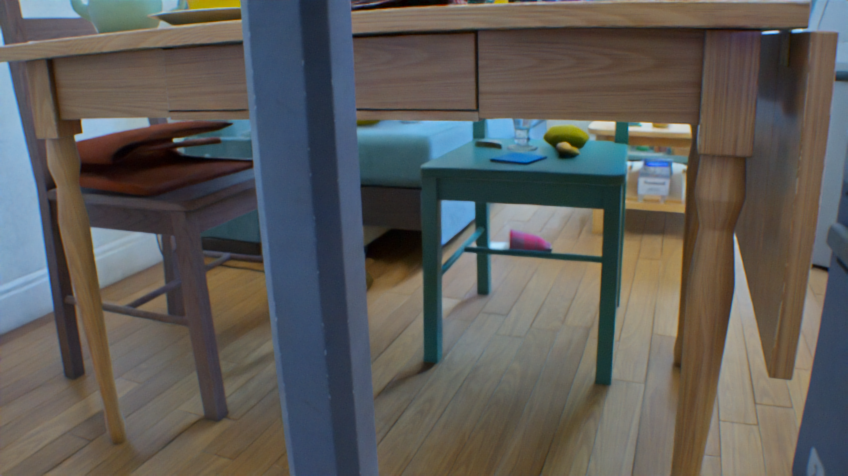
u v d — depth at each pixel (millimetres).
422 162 1999
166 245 1714
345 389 370
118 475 1109
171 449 1189
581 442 1178
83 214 1078
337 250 347
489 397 1348
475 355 1532
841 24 1844
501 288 1935
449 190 1390
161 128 1374
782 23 564
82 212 1076
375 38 768
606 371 1364
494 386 1390
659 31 653
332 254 346
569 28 687
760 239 815
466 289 1937
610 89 689
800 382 1326
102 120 1996
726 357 1457
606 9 621
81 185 1263
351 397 373
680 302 1392
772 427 1177
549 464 1120
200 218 1217
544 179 1292
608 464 1109
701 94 648
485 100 744
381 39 766
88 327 1124
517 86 726
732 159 655
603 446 1161
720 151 652
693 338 725
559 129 1530
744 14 575
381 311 1801
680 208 2284
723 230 682
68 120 1027
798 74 610
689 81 656
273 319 367
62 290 1383
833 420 262
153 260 2245
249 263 2230
